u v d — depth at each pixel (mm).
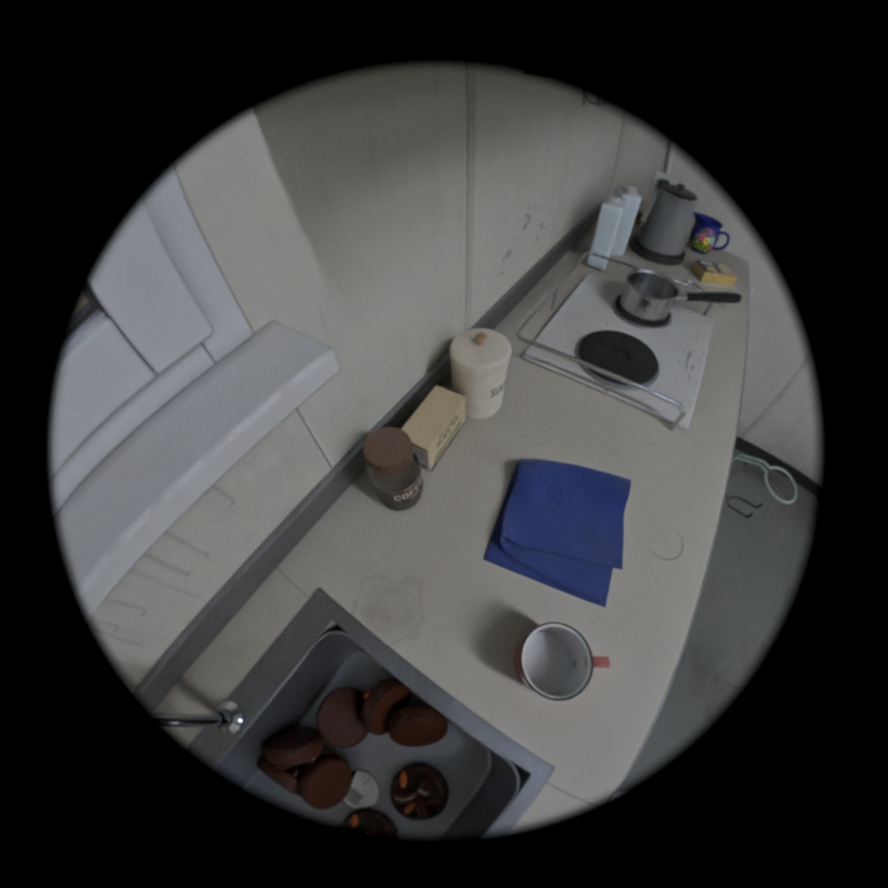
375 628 480
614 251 1027
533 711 410
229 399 285
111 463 254
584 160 848
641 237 1012
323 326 411
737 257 1057
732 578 1269
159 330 235
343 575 525
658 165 1017
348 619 487
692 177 968
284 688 445
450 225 520
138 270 202
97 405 217
